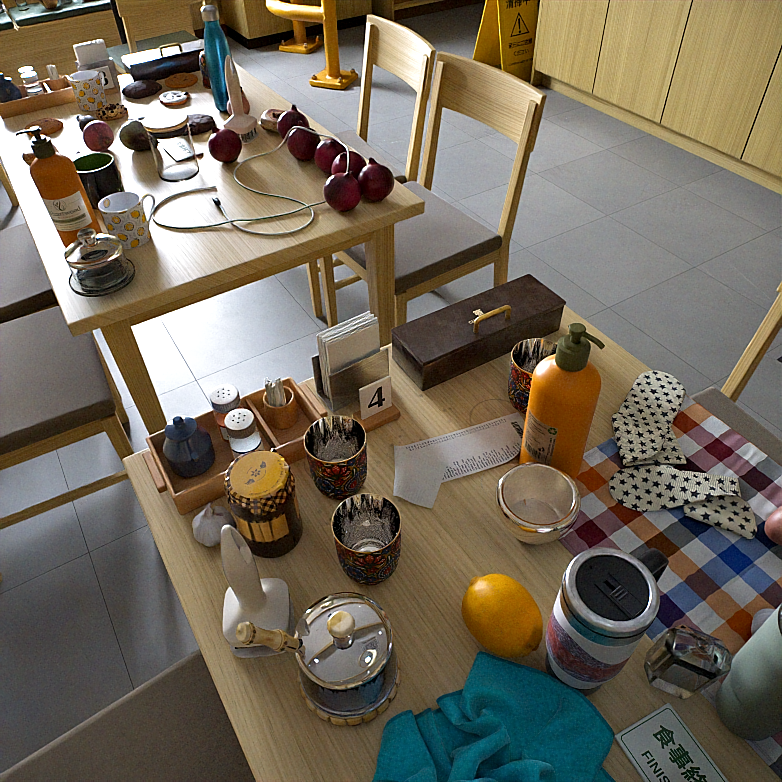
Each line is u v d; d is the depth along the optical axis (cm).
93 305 114.3
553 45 342.8
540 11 341.0
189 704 92.5
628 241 253.0
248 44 428.7
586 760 60.0
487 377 98.4
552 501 80.2
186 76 190.6
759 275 235.0
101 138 154.6
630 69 307.9
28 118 176.2
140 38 387.7
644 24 291.8
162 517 82.1
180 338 219.0
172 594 152.4
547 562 76.1
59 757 87.8
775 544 76.6
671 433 88.9
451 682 66.6
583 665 57.9
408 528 80.0
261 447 85.1
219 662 68.8
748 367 129.0
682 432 89.4
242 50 430.3
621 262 243.0
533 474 80.0
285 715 64.8
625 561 56.6
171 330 222.2
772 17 243.7
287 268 136.3
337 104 358.5
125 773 86.2
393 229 143.2
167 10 386.2
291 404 89.0
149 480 86.4
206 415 89.4
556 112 342.7
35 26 354.0
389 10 459.9
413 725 62.6
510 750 61.8
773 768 59.8
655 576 60.5
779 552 75.8
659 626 70.0
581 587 55.0
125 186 145.7
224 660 68.9
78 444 186.6
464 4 487.9
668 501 80.5
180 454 82.2
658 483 82.5
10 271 172.8
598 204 273.6
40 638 145.4
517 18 355.6
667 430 88.8
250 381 203.1
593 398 73.3
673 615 70.8
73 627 147.1
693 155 303.7
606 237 255.4
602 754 60.3
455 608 72.4
